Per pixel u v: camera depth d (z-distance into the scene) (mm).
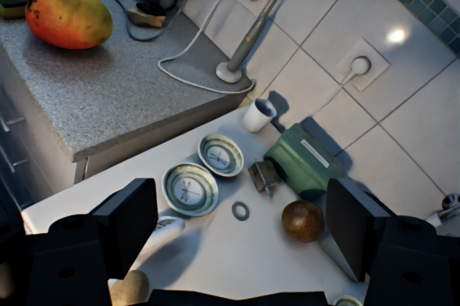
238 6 676
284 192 547
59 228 64
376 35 526
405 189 604
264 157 569
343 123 635
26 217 296
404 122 555
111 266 75
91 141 388
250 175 524
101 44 521
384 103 566
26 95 400
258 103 614
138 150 524
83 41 435
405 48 504
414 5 467
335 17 558
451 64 467
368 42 540
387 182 623
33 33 413
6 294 59
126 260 82
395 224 65
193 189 430
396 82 537
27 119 472
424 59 491
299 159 518
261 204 496
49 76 415
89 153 394
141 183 100
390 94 552
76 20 403
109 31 470
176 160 458
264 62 694
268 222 479
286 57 655
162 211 391
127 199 86
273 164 561
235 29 706
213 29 744
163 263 347
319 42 597
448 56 465
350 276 488
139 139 488
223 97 628
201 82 612
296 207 446
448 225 571
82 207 337
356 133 625
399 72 527
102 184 369
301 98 672
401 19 489
